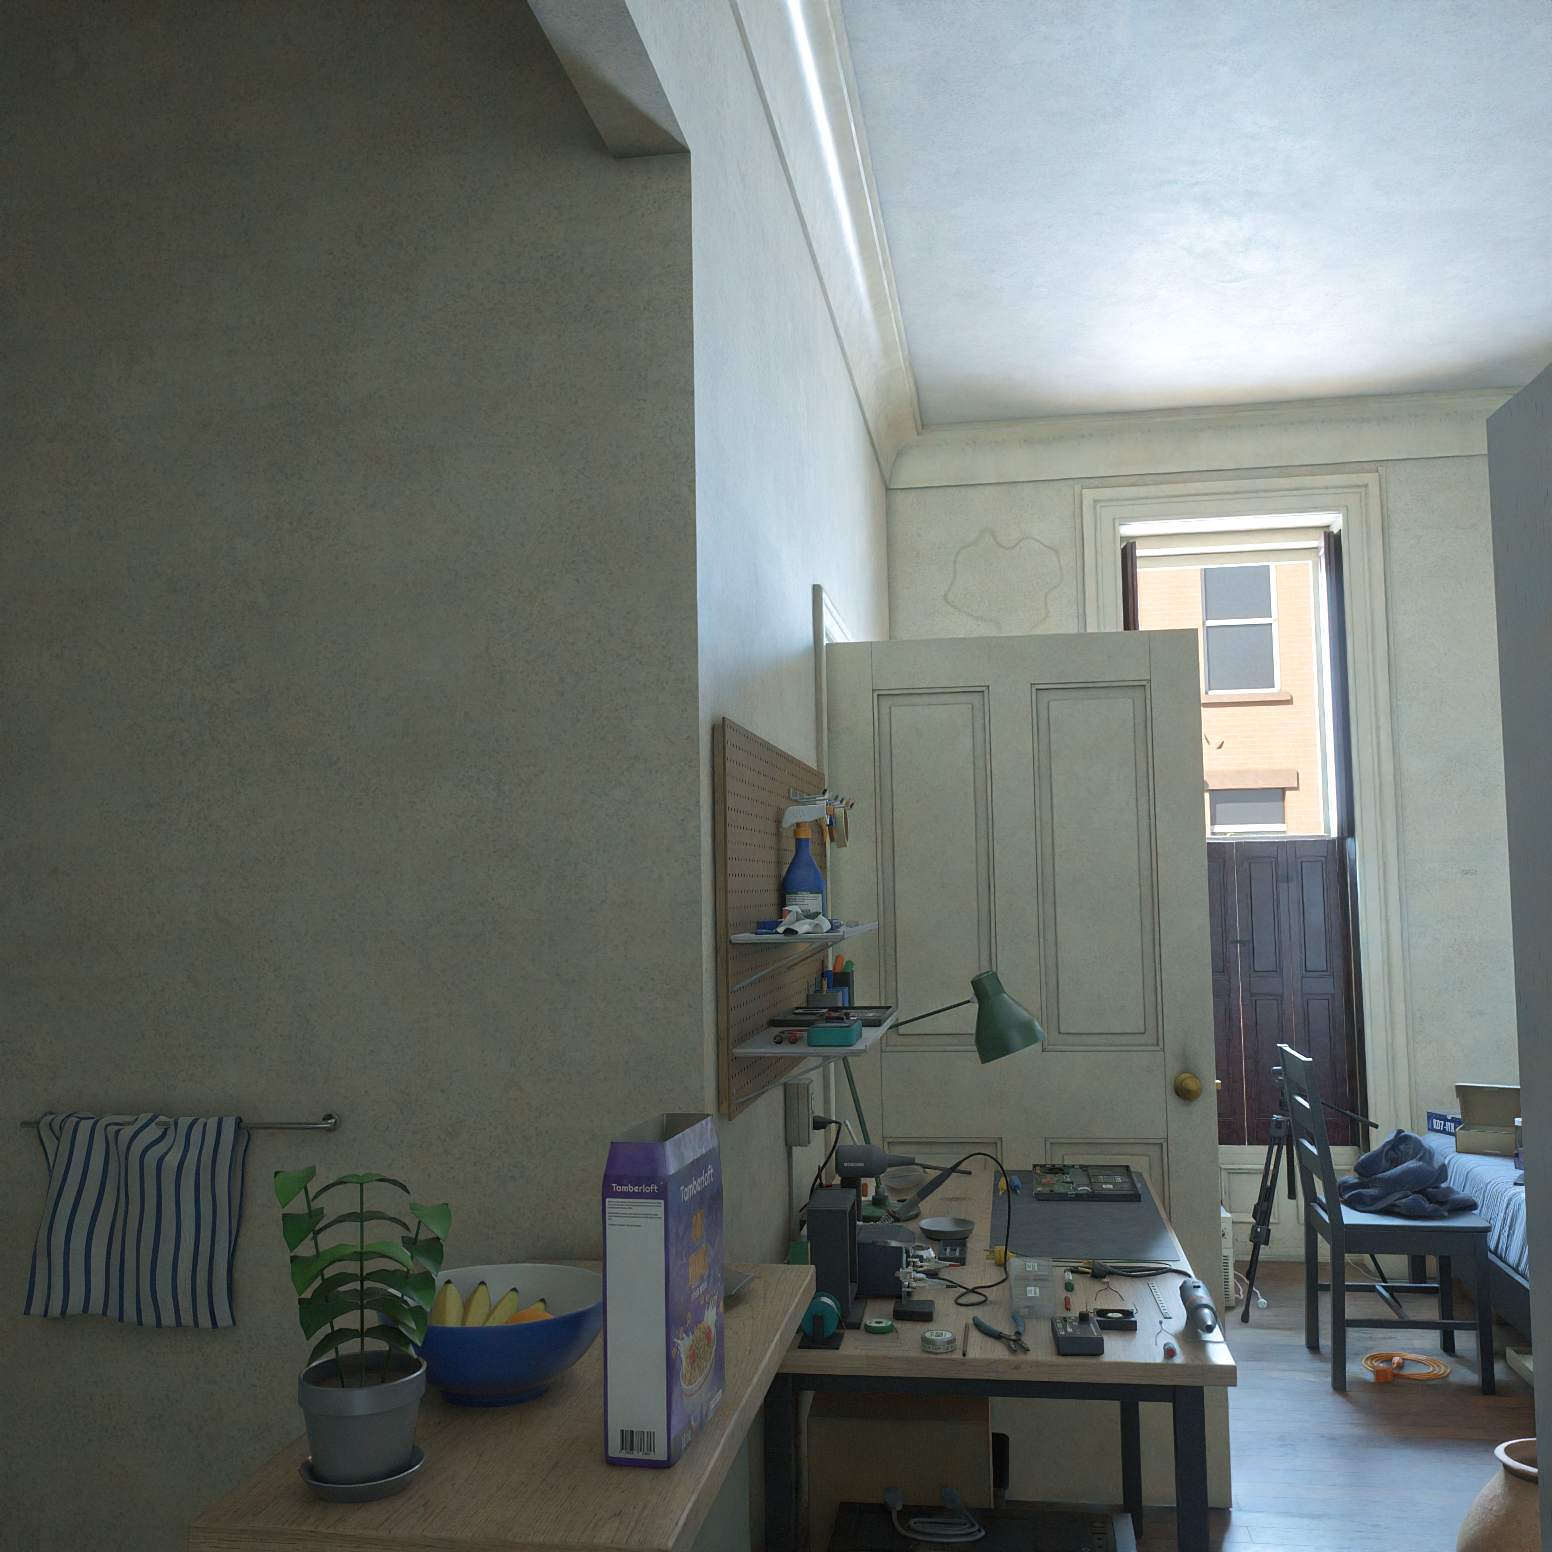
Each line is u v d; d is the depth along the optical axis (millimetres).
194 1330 2238
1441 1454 3706
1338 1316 4198
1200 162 3660
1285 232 4065
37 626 2360
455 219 2300
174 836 2299
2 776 2351
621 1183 1382
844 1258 2210
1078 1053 3505
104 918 2307
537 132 2290
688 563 2205
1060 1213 2956
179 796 2302
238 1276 2233
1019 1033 2859
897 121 3438
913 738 3615
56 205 2408
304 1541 1243
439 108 2317
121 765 2321
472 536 2259
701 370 2279
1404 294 4512
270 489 2315
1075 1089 3500
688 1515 1265
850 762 3626
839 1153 2817
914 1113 3546
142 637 2331
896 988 3581
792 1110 2875
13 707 2356
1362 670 5537
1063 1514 2307
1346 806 5626
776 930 2281
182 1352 2238
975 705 3608
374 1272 1317
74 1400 2259
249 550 2314
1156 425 5624
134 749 2319
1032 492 5782
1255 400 5484
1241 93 3343
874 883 3597
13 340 2402
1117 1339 2141
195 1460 2223
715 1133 1544
